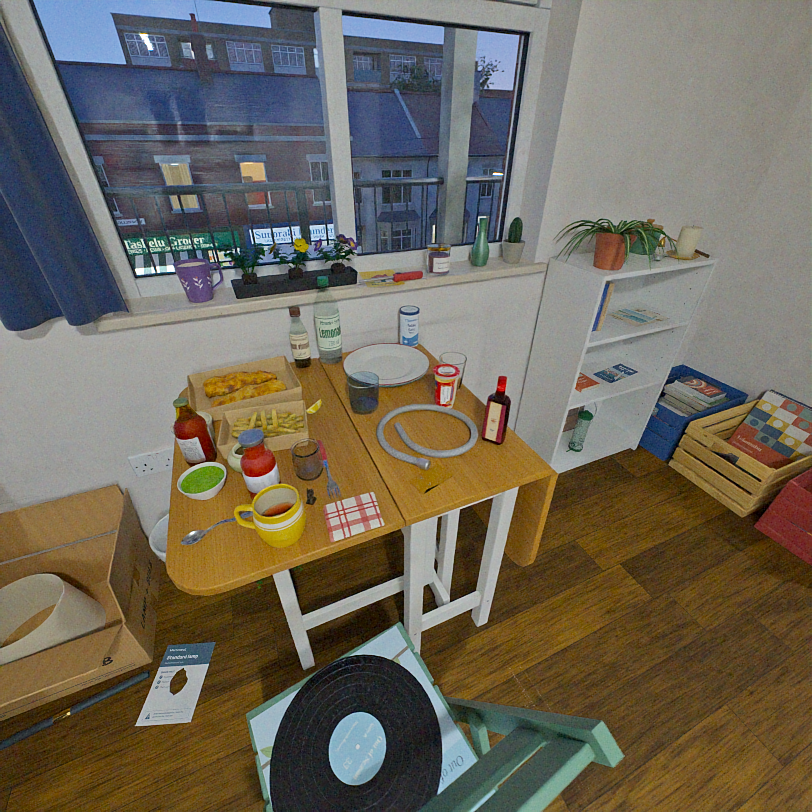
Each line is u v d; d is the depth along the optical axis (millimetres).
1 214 843
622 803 970
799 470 1671
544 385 1719
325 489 829
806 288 1755
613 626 1320
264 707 746
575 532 1632
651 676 1198
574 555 1543
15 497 1196
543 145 1356
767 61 1476
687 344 2263
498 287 1516
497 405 890
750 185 1788
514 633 1299
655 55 1287
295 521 685
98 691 1157
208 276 1113
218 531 741
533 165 1418
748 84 1495
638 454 2036
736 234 1928
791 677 1199
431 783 655
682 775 1013
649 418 2008
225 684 1174
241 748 1052
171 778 1002
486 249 1431
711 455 1764
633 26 1211
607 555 1544
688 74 1371
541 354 1692
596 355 1945
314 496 802
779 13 1391
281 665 1217
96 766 1020
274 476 777
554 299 1551
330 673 788
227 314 1137
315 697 754
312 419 1032
